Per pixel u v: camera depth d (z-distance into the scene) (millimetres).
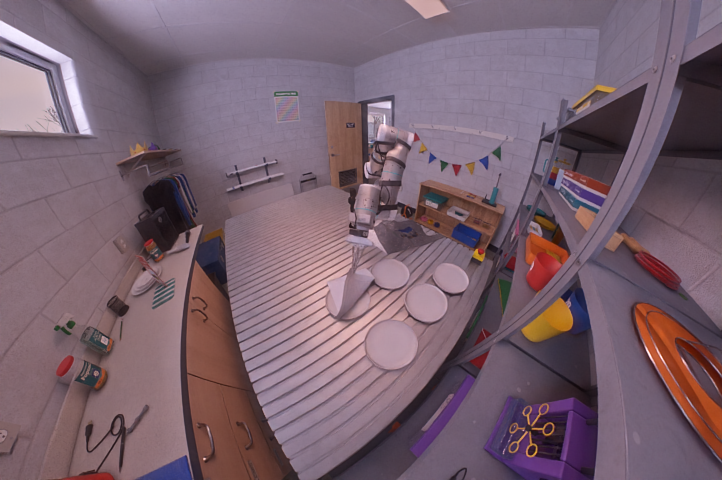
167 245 767
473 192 1867
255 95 1770
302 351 466
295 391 340
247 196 2393
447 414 302
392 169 715
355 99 2824
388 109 7950
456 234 2007
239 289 686
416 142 2280
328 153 2861
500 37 668
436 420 297
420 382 354
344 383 374
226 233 1142
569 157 730
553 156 477
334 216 1308
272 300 651
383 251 927
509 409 155
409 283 721
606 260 105
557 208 320
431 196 2211
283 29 977
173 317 399
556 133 410
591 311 74
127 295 393
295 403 308
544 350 238
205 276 867
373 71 2179
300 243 1016
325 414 285
